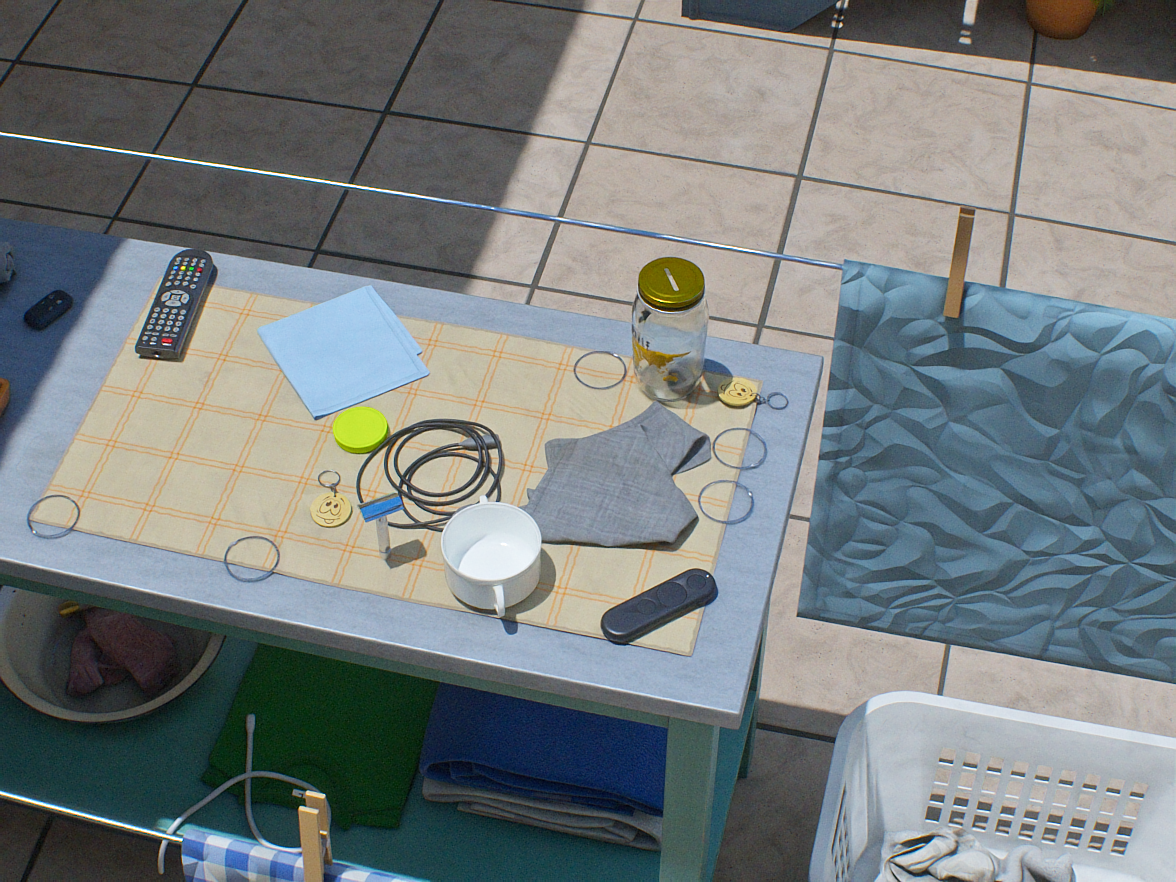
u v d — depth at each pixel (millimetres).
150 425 2336
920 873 2745
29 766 2703
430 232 3739
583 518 2224
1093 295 3626
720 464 2291
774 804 2925
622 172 3848
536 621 2146
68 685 2778
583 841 2630
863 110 3975
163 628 2857
